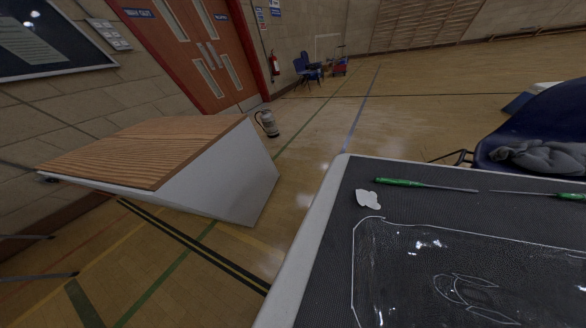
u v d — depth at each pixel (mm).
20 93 914
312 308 183
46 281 883
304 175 1276
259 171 930
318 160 1409
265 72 2799
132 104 1361
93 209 1323
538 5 4394
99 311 730
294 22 3103
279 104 2992
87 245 1038
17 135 945
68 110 1079
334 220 267
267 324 180
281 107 2823
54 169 531
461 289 177
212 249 890
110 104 1245
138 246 976
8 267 992
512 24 4823
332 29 5086
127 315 702
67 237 1119
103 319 704
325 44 4954
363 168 359
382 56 6205
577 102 545
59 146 1093
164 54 1562
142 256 918
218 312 665
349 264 213
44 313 757
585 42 3340
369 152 1393
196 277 786
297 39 3398
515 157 581
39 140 1017
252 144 804
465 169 318
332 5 4483
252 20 2198
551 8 4365
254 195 913
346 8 5673
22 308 789
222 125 633
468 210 248
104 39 1112
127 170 450
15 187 993
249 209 877
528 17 4617
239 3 1933
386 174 334
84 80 1098
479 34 5227
